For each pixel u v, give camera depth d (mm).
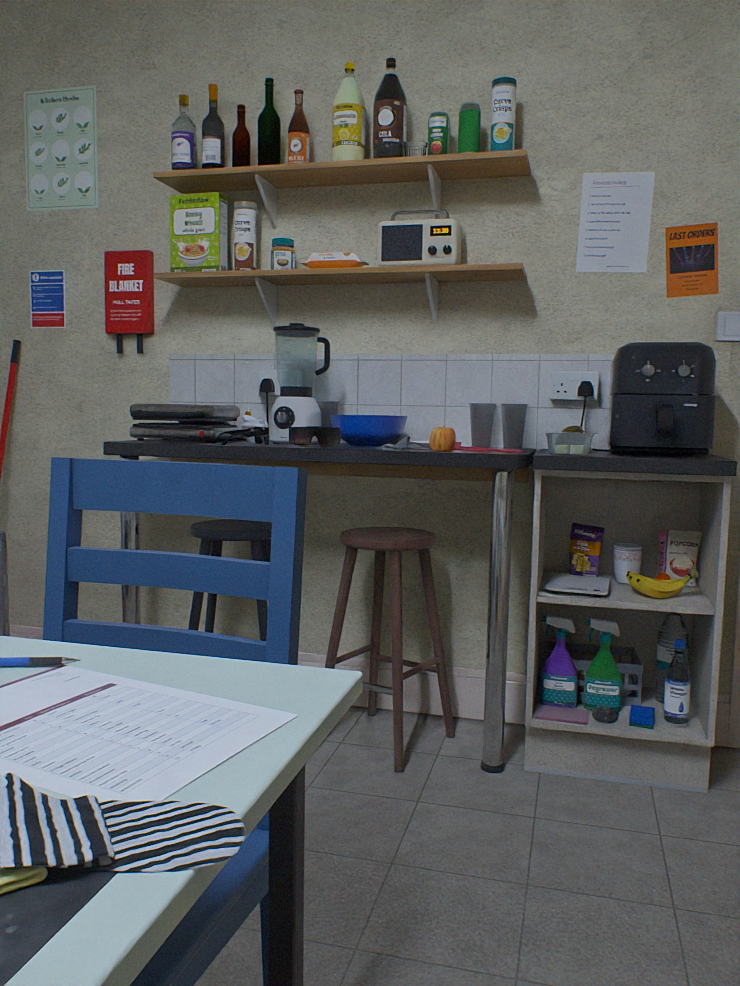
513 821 2030
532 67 2475
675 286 2435
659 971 1490
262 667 863
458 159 2362
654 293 2453
